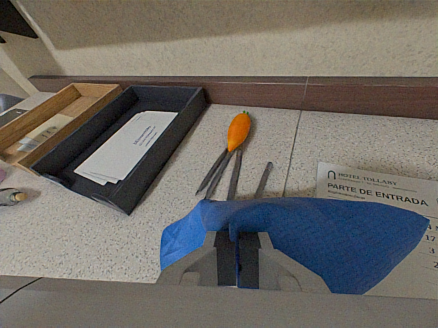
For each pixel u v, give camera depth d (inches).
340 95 13.84
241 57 15.92
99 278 10.00
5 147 21.01
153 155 13.26
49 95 30.93
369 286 2.93
